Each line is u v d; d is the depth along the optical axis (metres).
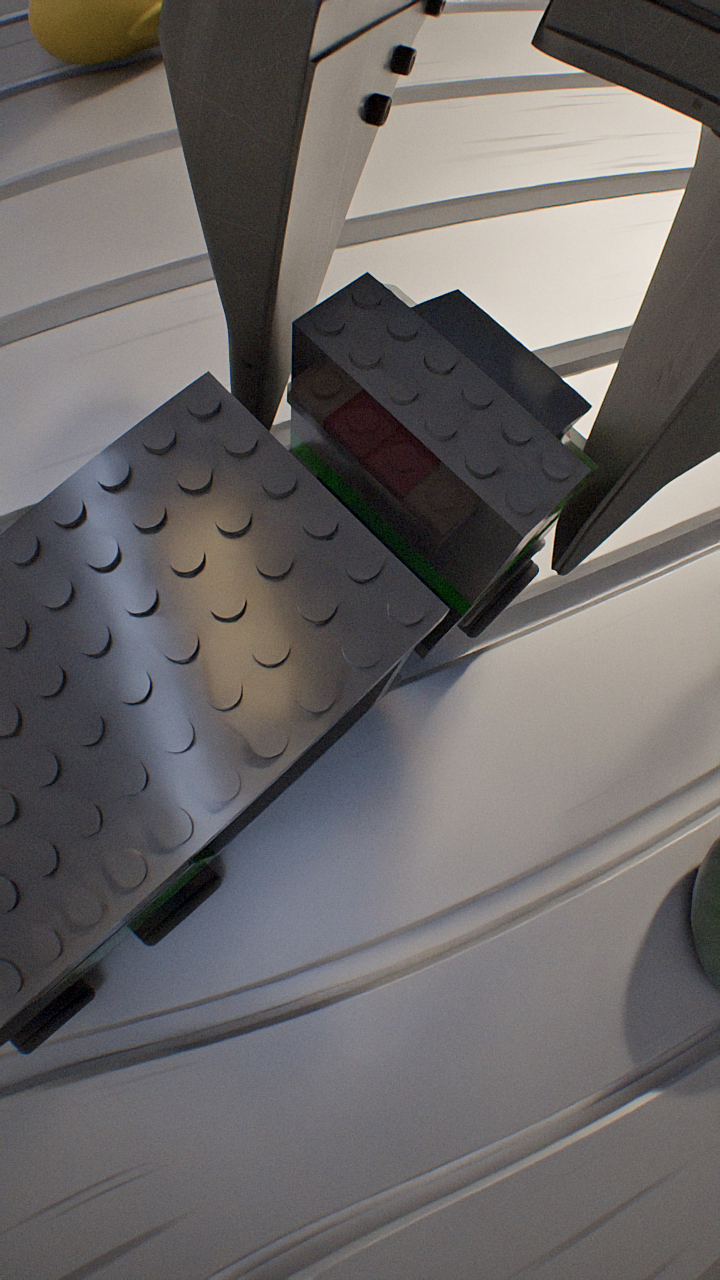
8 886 0.073
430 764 0.165
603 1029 0.146
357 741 0.164
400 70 0.123
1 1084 0.123
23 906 0.074
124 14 0.208
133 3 0.207
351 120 0.108
